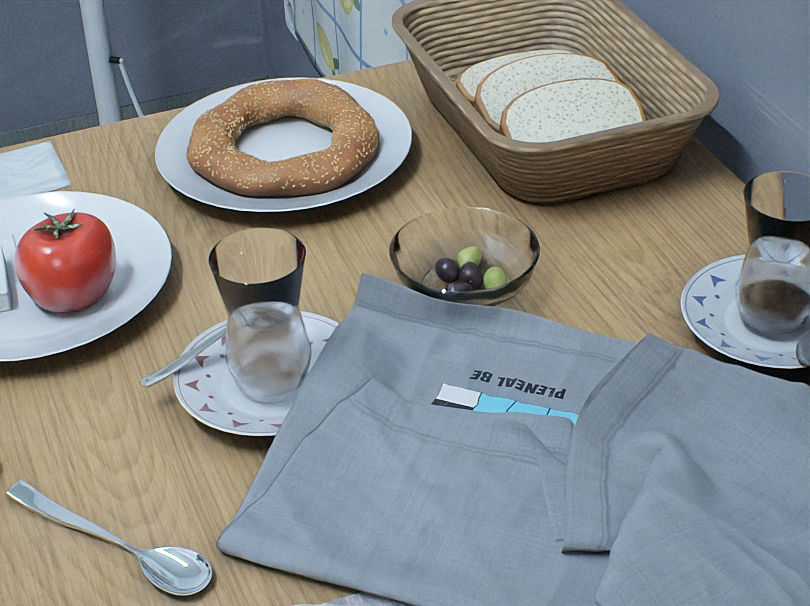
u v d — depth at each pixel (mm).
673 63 1068
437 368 893
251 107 1108
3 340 920
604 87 1081
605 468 798
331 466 821
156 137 1131
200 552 781
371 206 1042
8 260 994
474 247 966
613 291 952
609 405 837
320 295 960
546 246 995
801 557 743
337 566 752
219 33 2533
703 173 1061
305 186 1027
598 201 1036
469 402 866
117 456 844
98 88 2204
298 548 765
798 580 721
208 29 2521
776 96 1030
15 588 764
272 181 1023
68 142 1131
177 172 1060
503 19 1180
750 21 1037
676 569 721
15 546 789
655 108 1090
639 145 1008
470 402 866
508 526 782
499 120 1078
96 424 867
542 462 796
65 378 902
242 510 802
